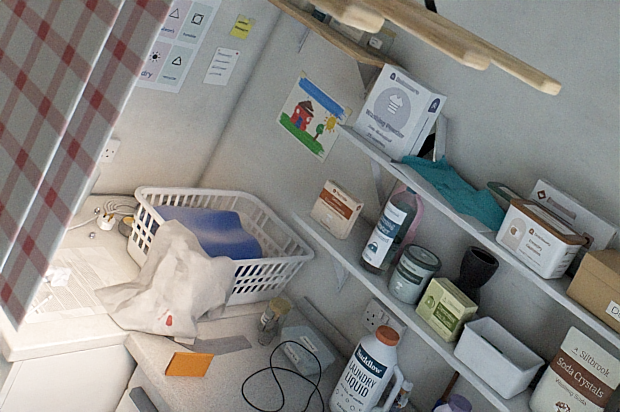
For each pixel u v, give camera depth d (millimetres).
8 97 503
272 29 2766
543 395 1710
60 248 2108
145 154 2584
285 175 2592
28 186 471
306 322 2379
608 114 1997
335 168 2476
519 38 2190
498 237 1800
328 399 2055
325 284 2407
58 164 513
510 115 2157
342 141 2482
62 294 1923
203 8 2491
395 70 2100
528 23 2183
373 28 373
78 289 1974
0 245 476
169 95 2548
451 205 1895
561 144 2054
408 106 2056
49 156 464
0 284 524
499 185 2069
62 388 1825
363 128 2123
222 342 2057
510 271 2065
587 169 2000
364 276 1965
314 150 2539
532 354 1825
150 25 486
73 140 509
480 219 1897
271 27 2758
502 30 2226
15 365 1687
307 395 2026
